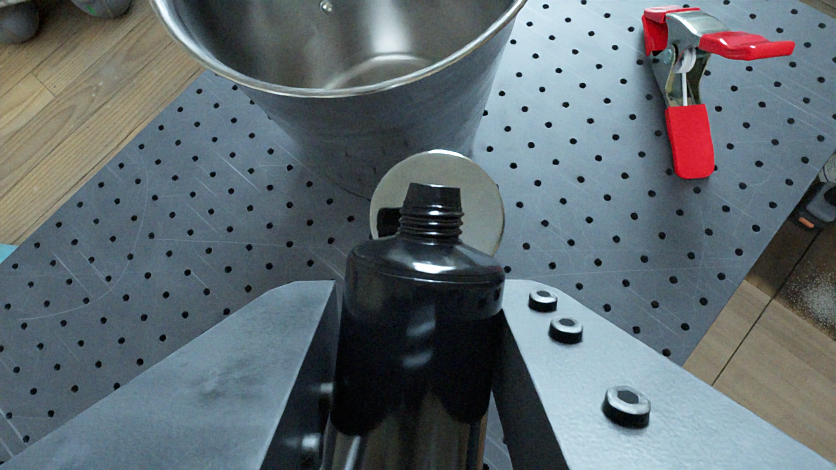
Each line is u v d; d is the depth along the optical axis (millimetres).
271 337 82
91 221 395
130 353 359
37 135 1385
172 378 71
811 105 368
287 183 389
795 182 351
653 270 342
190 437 58
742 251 340
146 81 1406
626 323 333
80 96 1412
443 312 79
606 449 56
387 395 82
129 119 1372
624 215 355
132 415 63
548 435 61
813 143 359
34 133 1388
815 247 1094
